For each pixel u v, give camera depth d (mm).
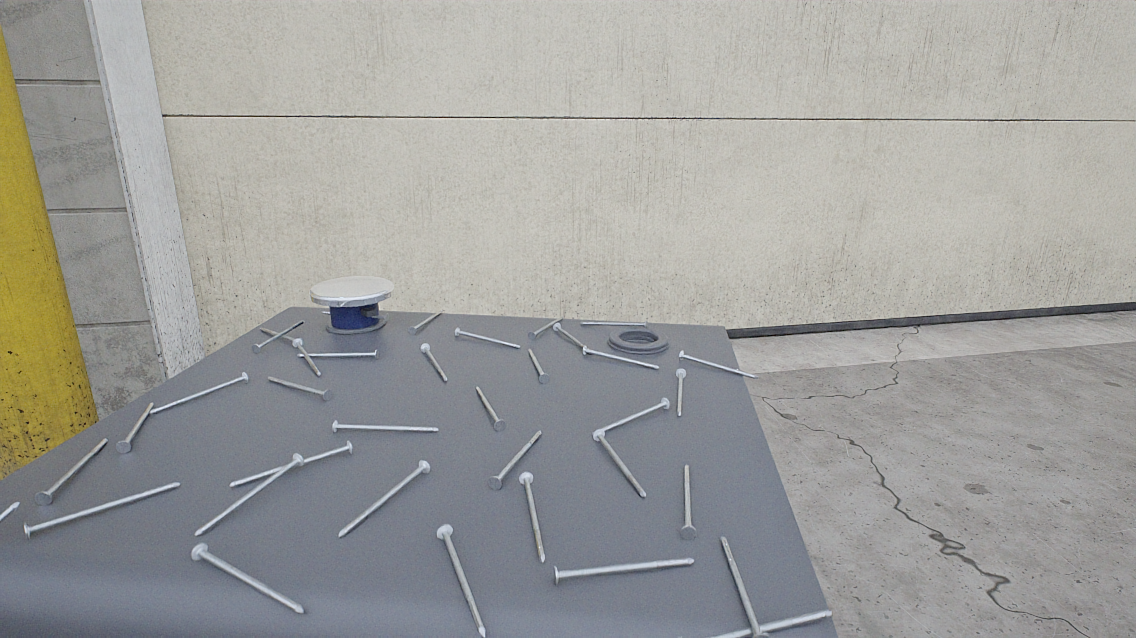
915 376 1470
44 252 935
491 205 1434
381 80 1306
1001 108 1634
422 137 1358
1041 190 1739
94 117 1040
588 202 1479
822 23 1465
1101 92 1683
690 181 1516
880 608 798
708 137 1492
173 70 1224
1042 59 1615
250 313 1395
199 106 1252
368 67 1294
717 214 1558
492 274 1484
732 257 1603
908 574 856
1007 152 1679
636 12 1371
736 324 1666
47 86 1014
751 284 1639
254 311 1396
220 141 1278
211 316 1380
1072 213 1786
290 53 1257
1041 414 1299
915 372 1492
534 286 1515
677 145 1482
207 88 1245
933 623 776
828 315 1719
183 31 1208
